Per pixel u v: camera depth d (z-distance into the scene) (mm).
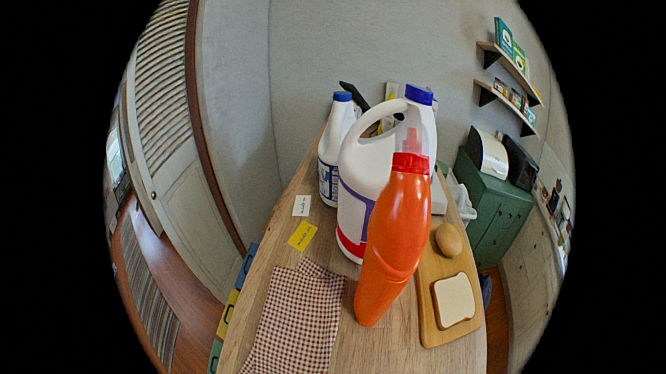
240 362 163
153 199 331
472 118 854
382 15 667
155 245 1003
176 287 823
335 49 841
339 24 745
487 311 800
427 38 677
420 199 113
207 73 446
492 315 742
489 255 955
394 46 767
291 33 797
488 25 390
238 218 875
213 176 701
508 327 521
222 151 682
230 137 729
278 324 238
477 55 592
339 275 322
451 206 467
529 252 565
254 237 1071
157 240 1069
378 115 229
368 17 692
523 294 478
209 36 359
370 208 248
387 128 753
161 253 981
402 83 884
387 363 192
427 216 116
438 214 428
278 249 357
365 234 280
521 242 729
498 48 356
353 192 254
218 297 813
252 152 967
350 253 330
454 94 817
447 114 906
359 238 292
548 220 331
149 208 929
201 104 501
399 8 612
